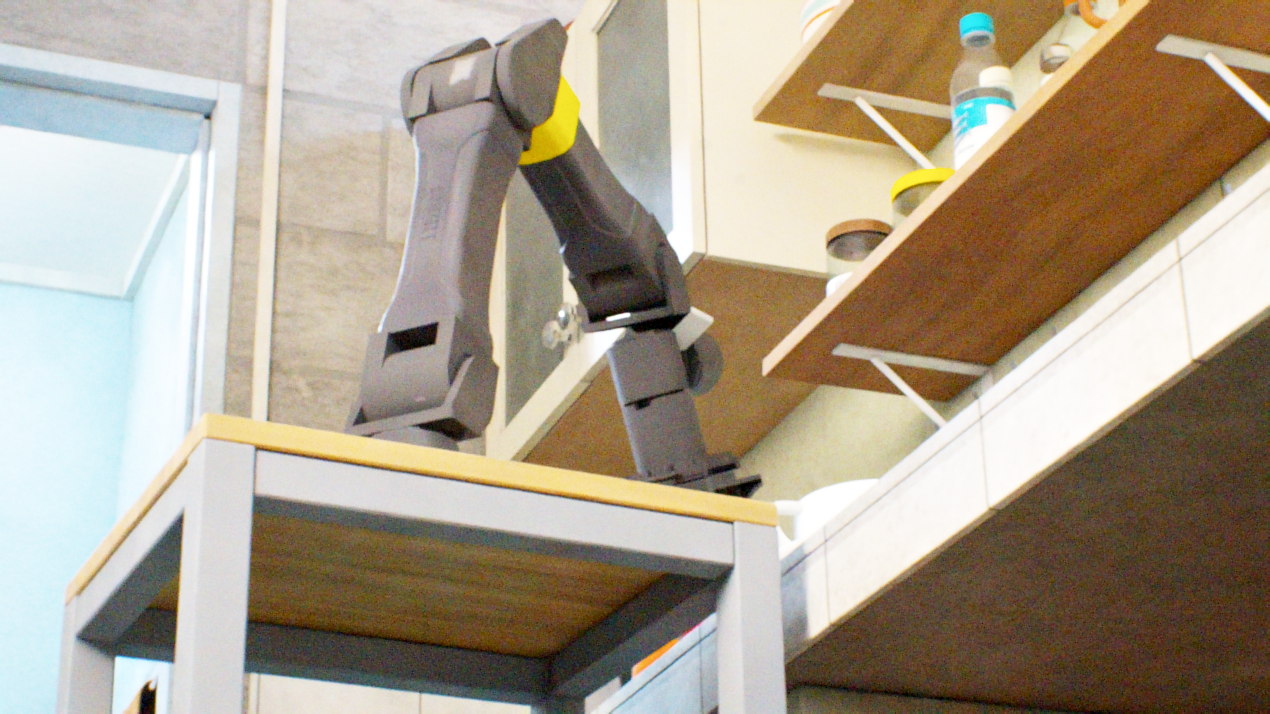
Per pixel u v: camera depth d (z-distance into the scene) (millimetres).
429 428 1642
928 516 1422
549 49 1871
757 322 2830
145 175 4437
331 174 3392
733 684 1514
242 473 1419
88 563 1628
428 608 1686
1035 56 2595
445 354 1658
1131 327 1244
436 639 1744
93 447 4665
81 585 1637
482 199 1769
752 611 1528
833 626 1530
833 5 2665
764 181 2741
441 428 1642
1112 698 1673
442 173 1769
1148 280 1235
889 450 2790
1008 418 1350
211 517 1401
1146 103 2115
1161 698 1675
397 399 1663
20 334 4703
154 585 1551
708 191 2709
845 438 2903
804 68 2633
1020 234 2326
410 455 1470
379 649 1729
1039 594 1483
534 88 1833
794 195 2748
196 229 3327
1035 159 2199
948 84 2667
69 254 4703
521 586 1650
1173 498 1348
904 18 2549
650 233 2007
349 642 1722
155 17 3394
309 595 1658
